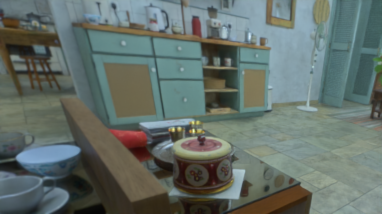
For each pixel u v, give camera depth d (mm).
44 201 531
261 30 3424
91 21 1893
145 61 2221
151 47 2226
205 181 613
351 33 4096
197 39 2441
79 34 2015
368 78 5186
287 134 2864
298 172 1973
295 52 4008
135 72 2208
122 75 2150
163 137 927
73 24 2076
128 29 2040
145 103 2364
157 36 2201
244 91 3083
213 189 629
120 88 2178
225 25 3044
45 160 650
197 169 596
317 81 4668
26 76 4365
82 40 1997
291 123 3323
